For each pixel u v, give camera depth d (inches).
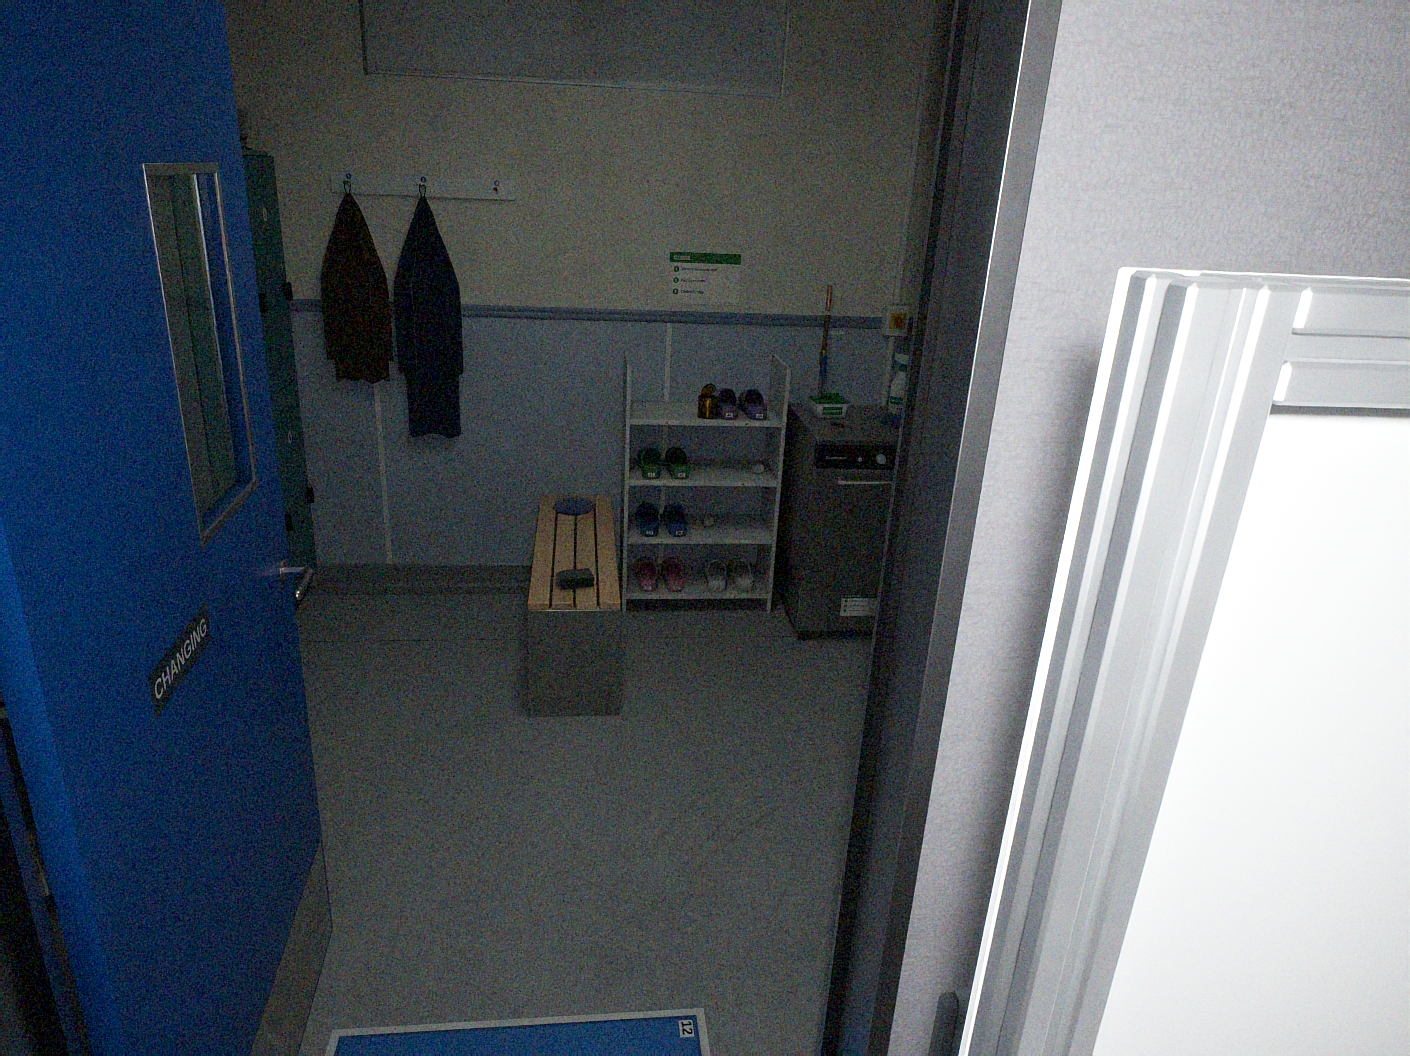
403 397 155.77
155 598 51.96
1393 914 13.93
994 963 13.22
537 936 93.86
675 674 143.31
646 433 162.66
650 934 94.80
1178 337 9.18
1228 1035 14.57
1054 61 29.48
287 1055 76.68
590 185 147.02
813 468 142.56
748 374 160.86
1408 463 11.20
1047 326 32.61
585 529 149.54
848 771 122.18
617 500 166.54
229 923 63.35
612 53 141.51
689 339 157.55
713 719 132.16
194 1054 56.96
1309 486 11.19
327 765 118.18
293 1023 78.54
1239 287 9.30
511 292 151.58
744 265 154.13
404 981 88.02
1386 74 30.76
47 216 41.08
